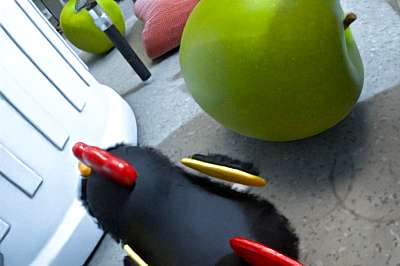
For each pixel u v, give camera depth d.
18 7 0.182
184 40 0.158
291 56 0.120
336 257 0.125
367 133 0.157
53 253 0.173
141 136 0.264
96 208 0.092
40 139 0.172
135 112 0.297
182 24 0.320
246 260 0.088
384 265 0.111
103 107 0.237
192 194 0.100
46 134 0.174
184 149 0.225
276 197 0.162
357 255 0.120
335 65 0.122
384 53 0.187
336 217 0.137
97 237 0.192
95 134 0.213
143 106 0.297
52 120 0.180
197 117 0.243
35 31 0.191
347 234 0.129
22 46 0.171
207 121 0.233
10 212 0.157
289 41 0.118
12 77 0.161
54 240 0.176
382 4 0.221
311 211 0.146
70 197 0.186
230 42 0.129
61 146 0.182
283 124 0.138
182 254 0.092
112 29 0.282
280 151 0.181
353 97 0.136
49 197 0.174
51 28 0.228
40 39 0.193
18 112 0.162
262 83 0.128
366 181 0.141
